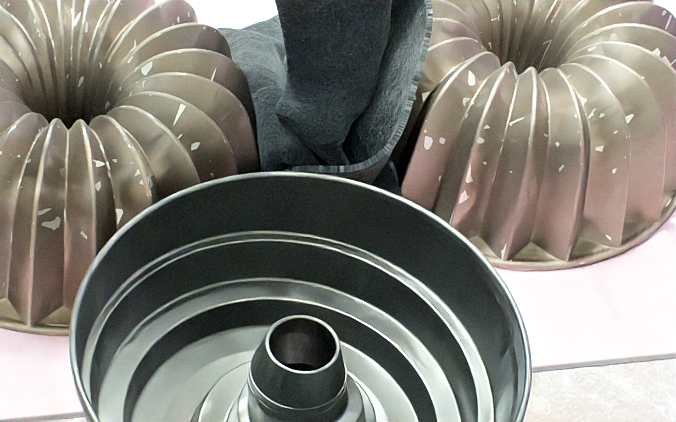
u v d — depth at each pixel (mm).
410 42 1127
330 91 1148
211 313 1079
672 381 1114
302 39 1144
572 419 1085
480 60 1136
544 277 1159
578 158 1120
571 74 1150
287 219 1081
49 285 1072
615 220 1164
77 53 1130
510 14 1210
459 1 1183
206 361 1075
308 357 1030
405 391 1080
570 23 1200
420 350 1082
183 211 1047
